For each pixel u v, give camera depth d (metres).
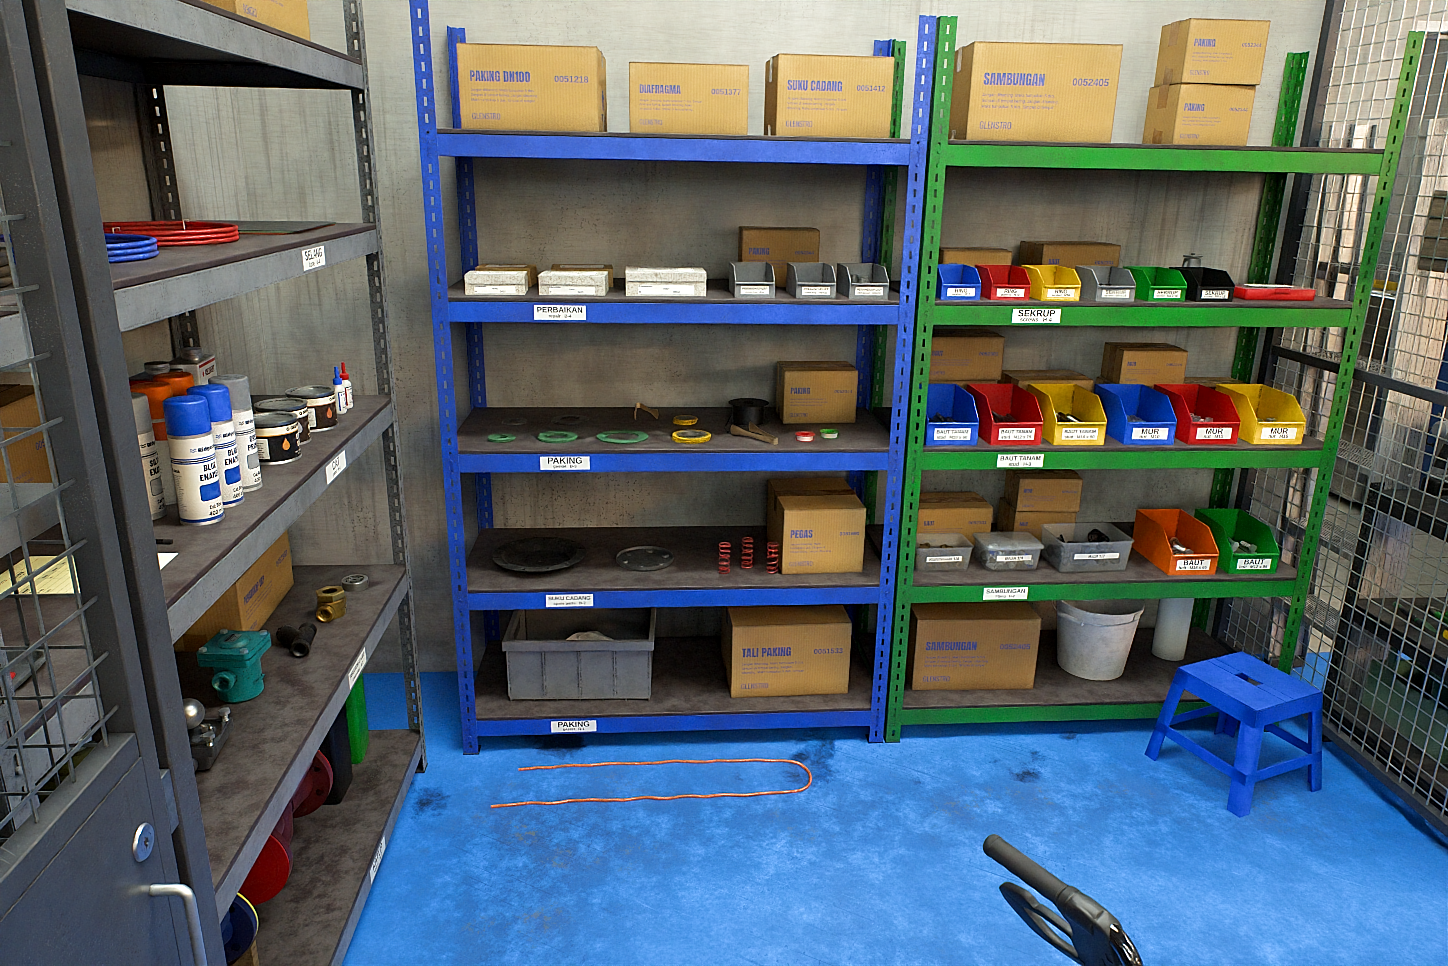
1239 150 2.554
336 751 2.435
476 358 3.051
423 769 2.808
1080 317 2.653
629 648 2.912
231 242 1.773
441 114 2.845
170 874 0.908
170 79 2.260
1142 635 3.463
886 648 2.907
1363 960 2.201
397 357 3.043
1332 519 5.047
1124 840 2.583
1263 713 2.650
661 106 2.502
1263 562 2.952
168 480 1.684
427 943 2.199
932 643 3.020
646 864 2.461
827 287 2.606
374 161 2.343
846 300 2.591
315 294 2.968
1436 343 2.775
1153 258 3.136
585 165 2.918
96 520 0.793
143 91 2.259
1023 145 2.507
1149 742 2.952
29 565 0.725
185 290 1.384
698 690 3.043
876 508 3.319
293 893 2.170
